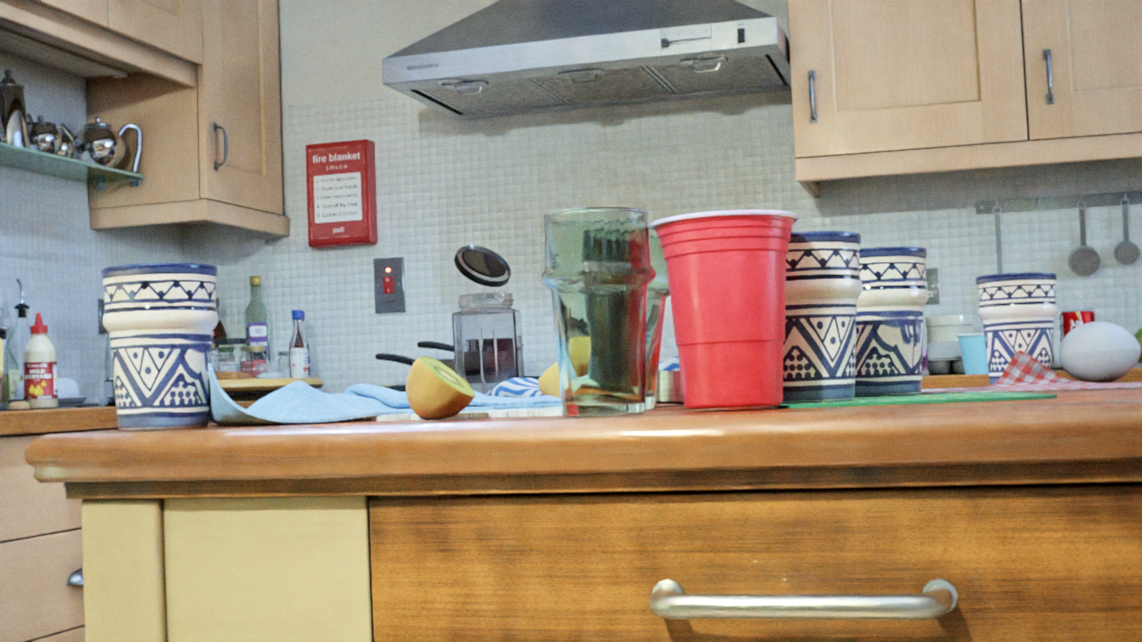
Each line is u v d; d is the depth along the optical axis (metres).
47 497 2.497
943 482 0.804
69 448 0.943
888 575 0.821
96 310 3.506
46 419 2.479
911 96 3.068
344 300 3.778
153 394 0.963
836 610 0.787
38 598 2.458
